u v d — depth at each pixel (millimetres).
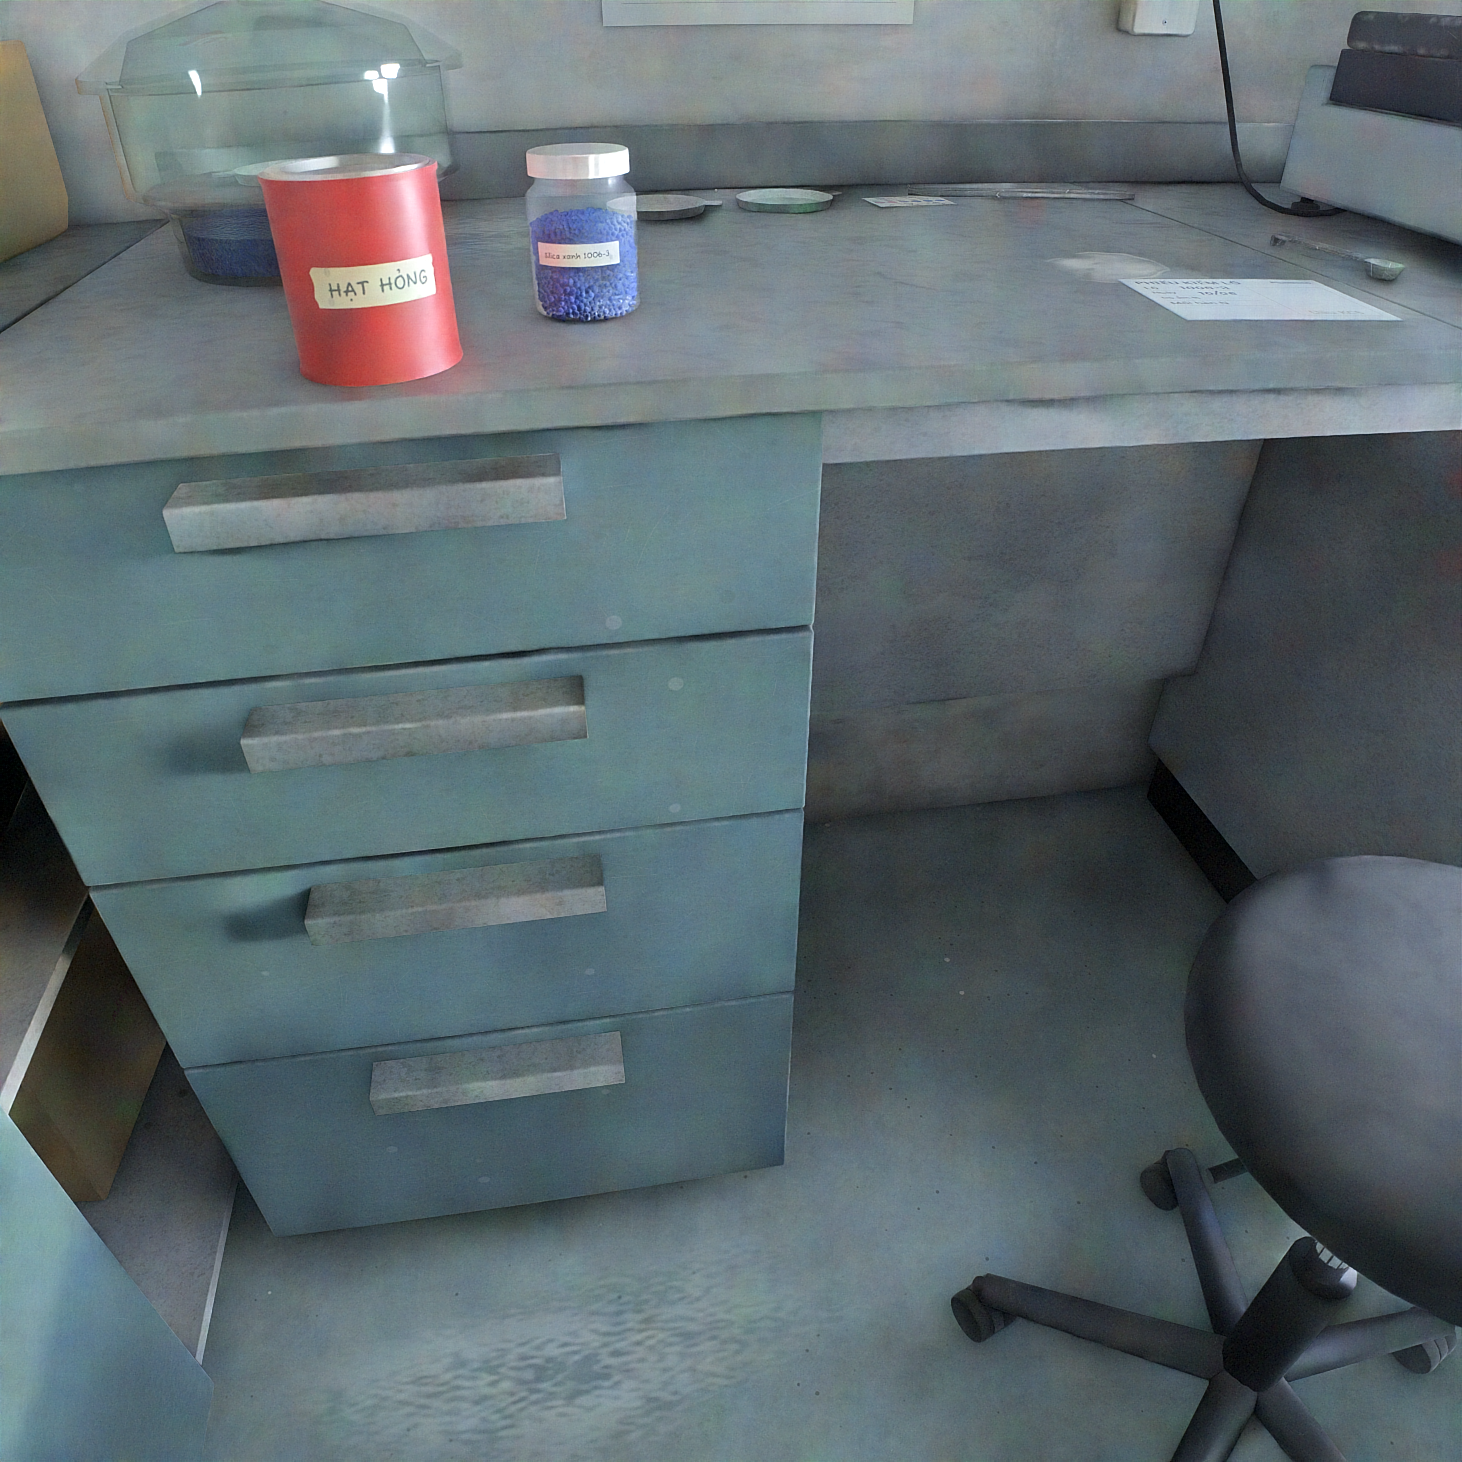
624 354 550
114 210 947
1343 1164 506
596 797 695
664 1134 941
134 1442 688
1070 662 1381
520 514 533
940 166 1031
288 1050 793
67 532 531
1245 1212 1052
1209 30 1007
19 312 667
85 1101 939
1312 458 1150
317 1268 1014
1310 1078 547
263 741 587
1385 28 792
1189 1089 1176
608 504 574
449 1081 803
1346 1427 879
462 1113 874
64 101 888
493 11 908
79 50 868
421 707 611
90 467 514
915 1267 1015
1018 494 1219
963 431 609
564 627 615
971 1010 1275
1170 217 901
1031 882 1455
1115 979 1311
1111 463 1214
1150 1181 1054
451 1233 1046
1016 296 653
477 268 730
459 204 963
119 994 1015
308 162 504
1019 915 1404
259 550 555
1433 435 975
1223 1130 567
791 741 694
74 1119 919
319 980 754
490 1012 804
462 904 687
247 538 516
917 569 1257
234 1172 994
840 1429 894
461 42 918
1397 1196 490
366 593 581
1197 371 556
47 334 616
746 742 689
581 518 576
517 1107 881
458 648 612
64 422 481
